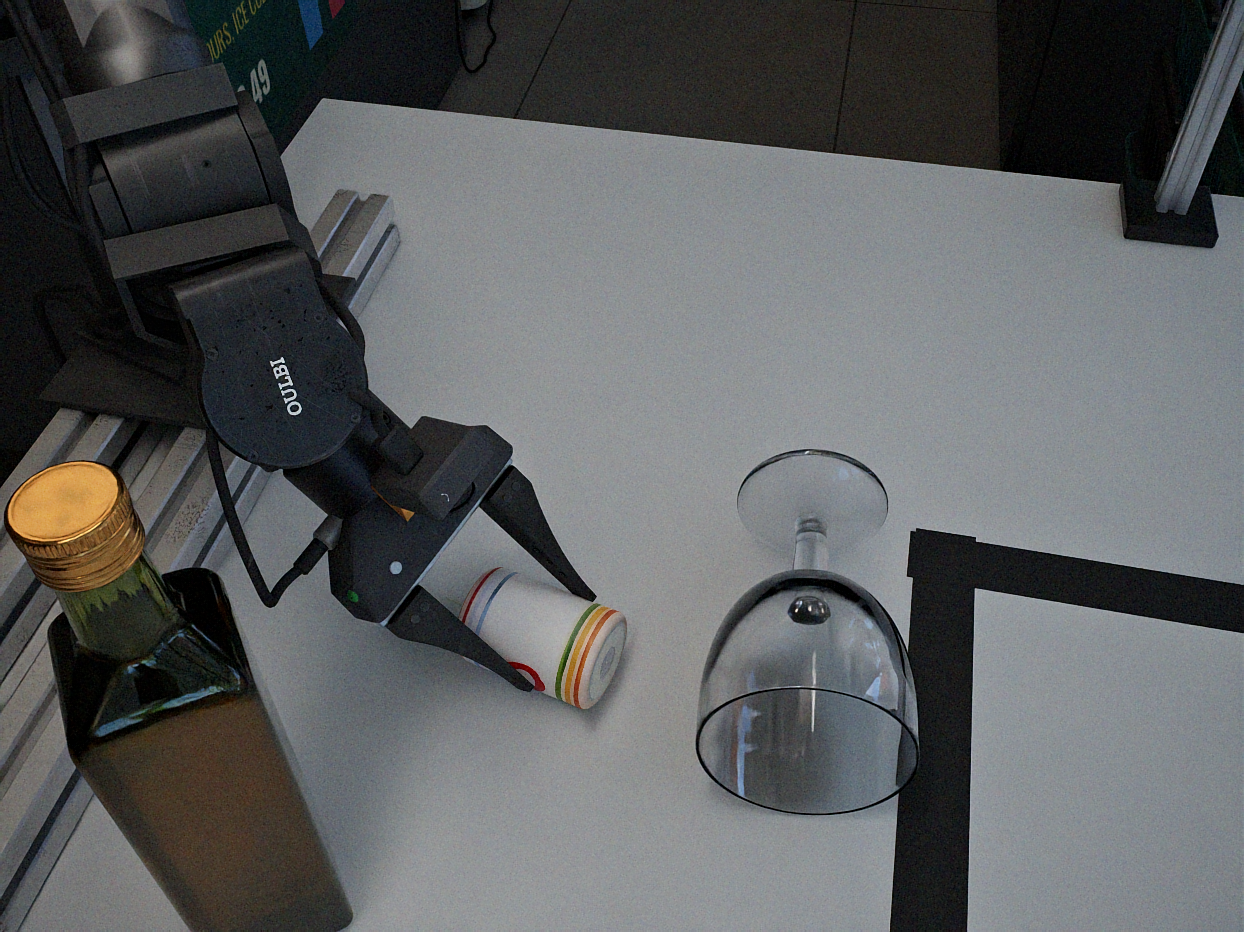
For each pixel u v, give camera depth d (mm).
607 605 637
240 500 669
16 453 1582
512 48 2463
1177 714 588
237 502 668
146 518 629
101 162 468
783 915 524
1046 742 579
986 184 890
